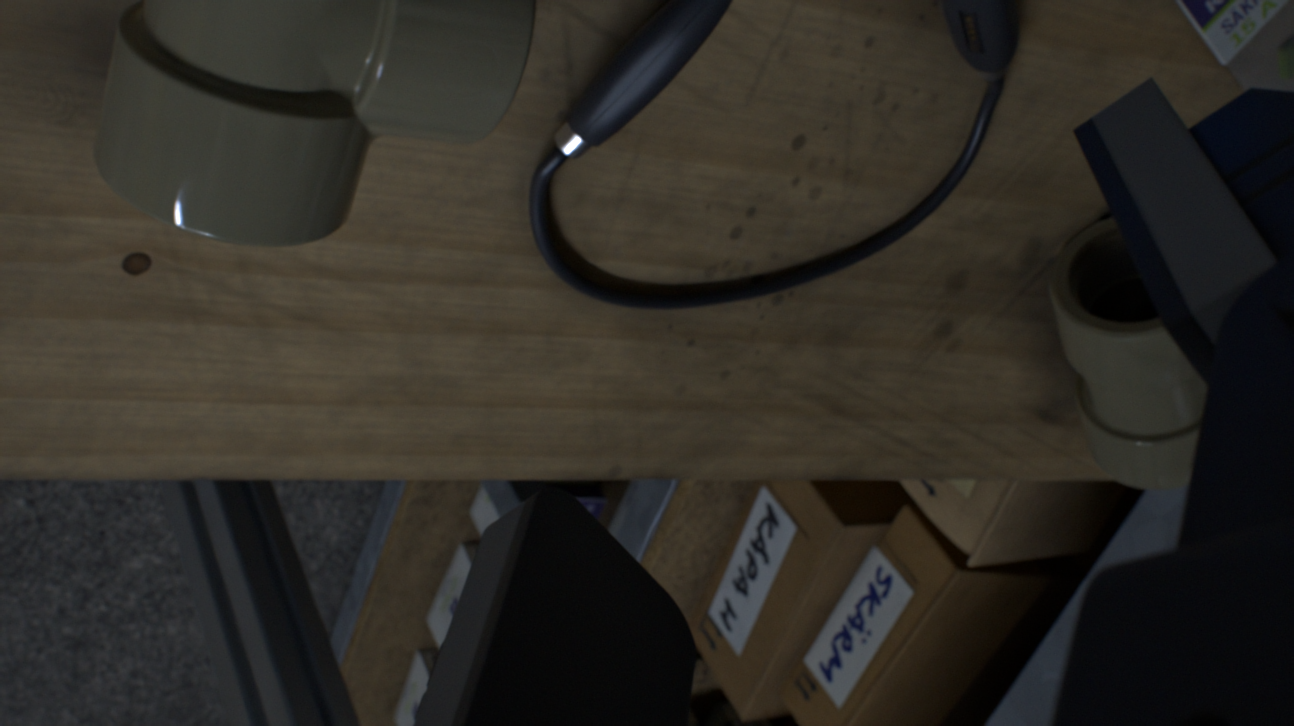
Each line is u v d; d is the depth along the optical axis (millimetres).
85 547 1505
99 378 295
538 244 318
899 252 375
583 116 289
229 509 734
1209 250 82
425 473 351
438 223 307
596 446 371
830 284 371
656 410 372
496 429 352
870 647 1027
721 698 1261
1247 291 74
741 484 1092
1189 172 90
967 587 988
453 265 316
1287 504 60
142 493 1494
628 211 328
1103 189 97
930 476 443
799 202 349
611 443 372
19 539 1463
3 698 1583
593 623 123
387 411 333
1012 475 462
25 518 1450
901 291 385
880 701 1033
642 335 354
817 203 352
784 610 1061
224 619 702
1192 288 80
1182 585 53
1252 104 101
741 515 1108
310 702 654
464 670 109
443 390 337
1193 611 52
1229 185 94
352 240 301
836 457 417
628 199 326
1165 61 374
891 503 1052
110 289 284
